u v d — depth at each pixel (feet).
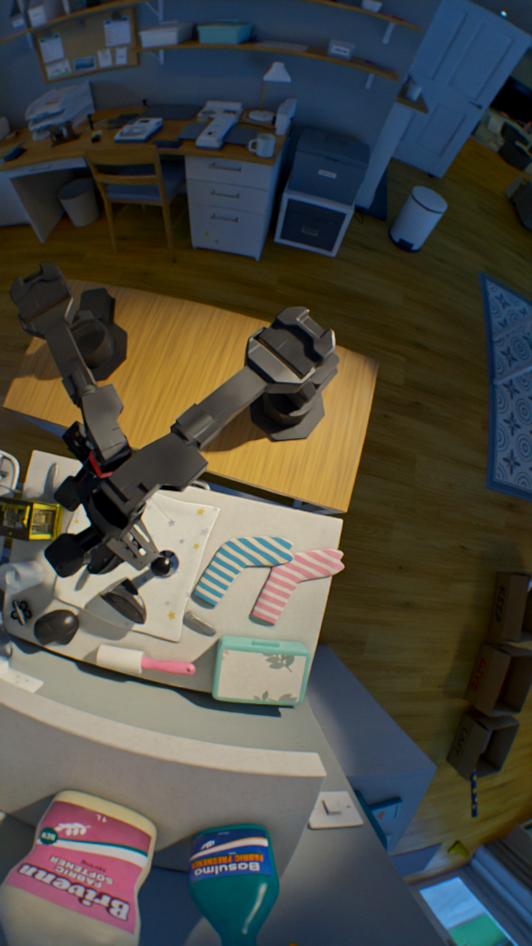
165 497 2.383
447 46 2.305
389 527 5.504
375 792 1.833
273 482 2.831
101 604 2.235
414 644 5.304
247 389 1.395
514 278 6.876
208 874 0.516
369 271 6.166
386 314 6.054
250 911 0.379
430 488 5.685
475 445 5.927
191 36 1.918
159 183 3.843
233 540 2.397
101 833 0.551
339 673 3.946
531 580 4.733
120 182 3.748
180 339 2.896
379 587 5.358
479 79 2.987
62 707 0.838
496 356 6.312
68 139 3.194
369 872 0.741
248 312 5.703
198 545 2.370
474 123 4.638
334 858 0.849
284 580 2.393
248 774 0.785
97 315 2.656
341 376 3.028
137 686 2.165
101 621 2.226
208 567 2.353
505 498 5.881
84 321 2.253
